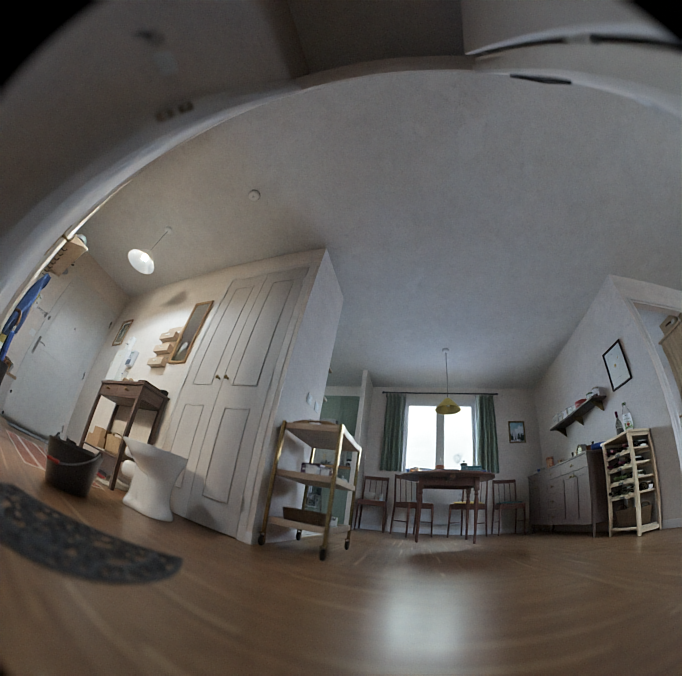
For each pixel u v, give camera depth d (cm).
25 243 14.4
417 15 54.5
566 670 18.4
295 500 182.6
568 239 177.4
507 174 145.4
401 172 163.1
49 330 181.7
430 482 269.3
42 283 129.9
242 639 31.8
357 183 175.7
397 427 439.6
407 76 95.7
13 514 22.8
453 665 29.1
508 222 182.6
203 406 174.4
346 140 143.4
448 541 254.4
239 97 49.7
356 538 239.3
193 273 272.5
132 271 262.9
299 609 53.1
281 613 48.3
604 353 212.7
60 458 66.8
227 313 220.2
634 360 166.0
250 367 182.6
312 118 127.8
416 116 121.4
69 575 22.3
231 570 71.4
